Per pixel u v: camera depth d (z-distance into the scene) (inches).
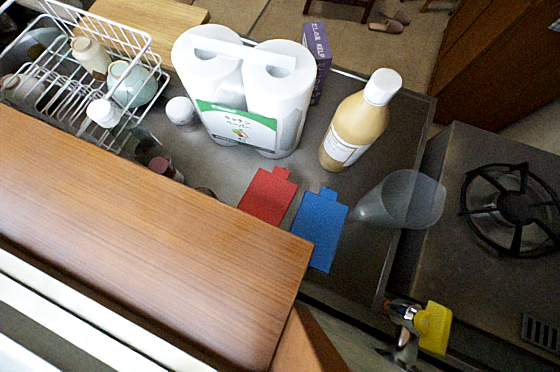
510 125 53.24
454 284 18.25
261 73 13.51
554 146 41.41
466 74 46.96
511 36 38.53
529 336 16.88
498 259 18.74
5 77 21.70
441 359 13.45
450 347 23.24
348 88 23.79
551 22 35.05
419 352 16.89
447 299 17.94
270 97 13.06
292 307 10.23
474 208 19.96
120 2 26.59
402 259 21.41
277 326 9.96
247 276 10.59
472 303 17.83
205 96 14.95
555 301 17.76
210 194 15.46
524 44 38.76
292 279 10.51
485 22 45.91
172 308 10.25
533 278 18.27
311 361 5.34
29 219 11.56
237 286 10.47
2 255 10.31
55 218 11.55
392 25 68.50
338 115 14.90
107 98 17.60
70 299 9.72
